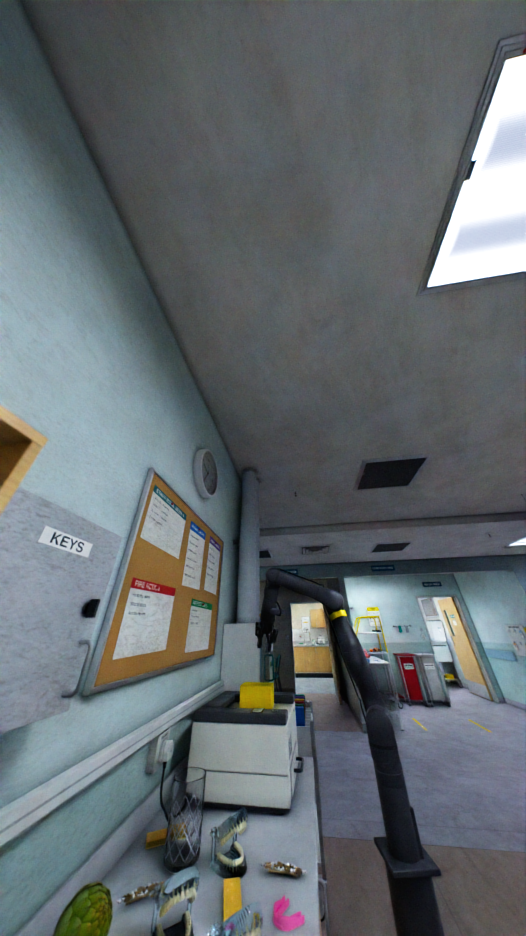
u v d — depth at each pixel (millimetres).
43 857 478
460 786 2533
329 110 732
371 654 5967
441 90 707
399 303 1171
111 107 723
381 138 775
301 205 896
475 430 1940
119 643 700
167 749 807
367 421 1838
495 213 913
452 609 6470
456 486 2713
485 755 3130
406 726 4086
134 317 945
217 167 819
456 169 830
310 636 9368
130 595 762
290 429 1900
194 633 1163
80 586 515
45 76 648
